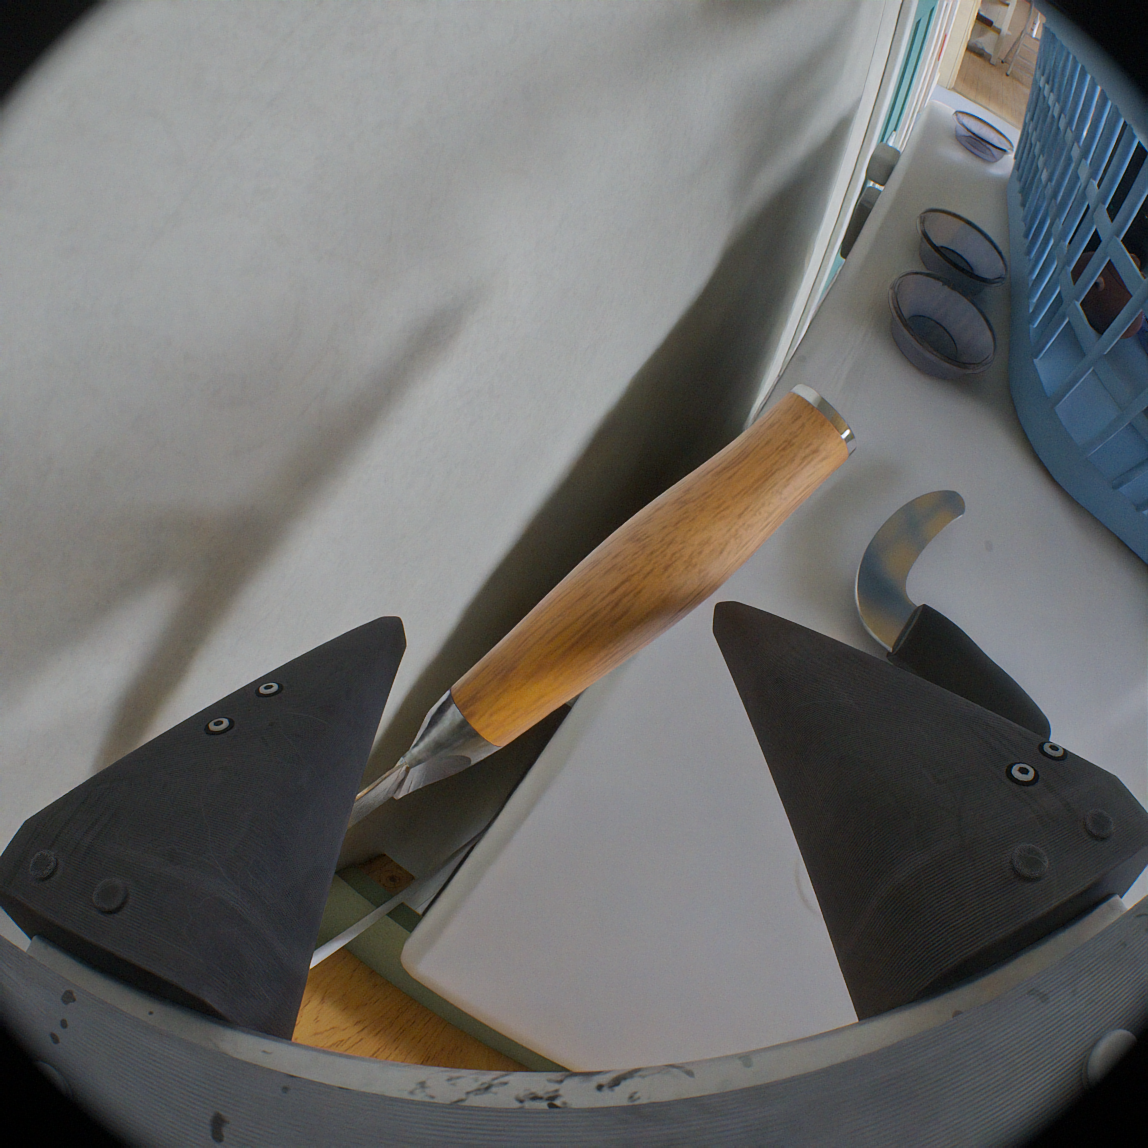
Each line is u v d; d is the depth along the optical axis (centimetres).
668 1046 19.7
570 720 25.4
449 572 25.3
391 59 7.5
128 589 9.6
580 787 24.0
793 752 6.7
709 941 21.4
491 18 8.4
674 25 13.2
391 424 15.7
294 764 6.0
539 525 33.0
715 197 27.0
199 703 13.6
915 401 28.6
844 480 27.4
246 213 7.6
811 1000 19.8
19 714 7.3
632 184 18.9
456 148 10.9
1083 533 25.5
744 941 21.2
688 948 21.4
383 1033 23.5
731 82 19.4
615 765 24.2
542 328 20.2
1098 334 29.6
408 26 7.1
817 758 6.1
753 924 21.5
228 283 8.3
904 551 24.9
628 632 9.2
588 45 11.3
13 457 5.7
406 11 6.7
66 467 6.9
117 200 5.1
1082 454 22.4
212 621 12.8
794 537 26.7
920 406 28.5
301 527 14.5
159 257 6.6
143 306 6.9
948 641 22.5
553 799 23.9
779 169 34.3
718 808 23.3
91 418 7.0
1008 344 29.8
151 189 5.6
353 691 7.9
